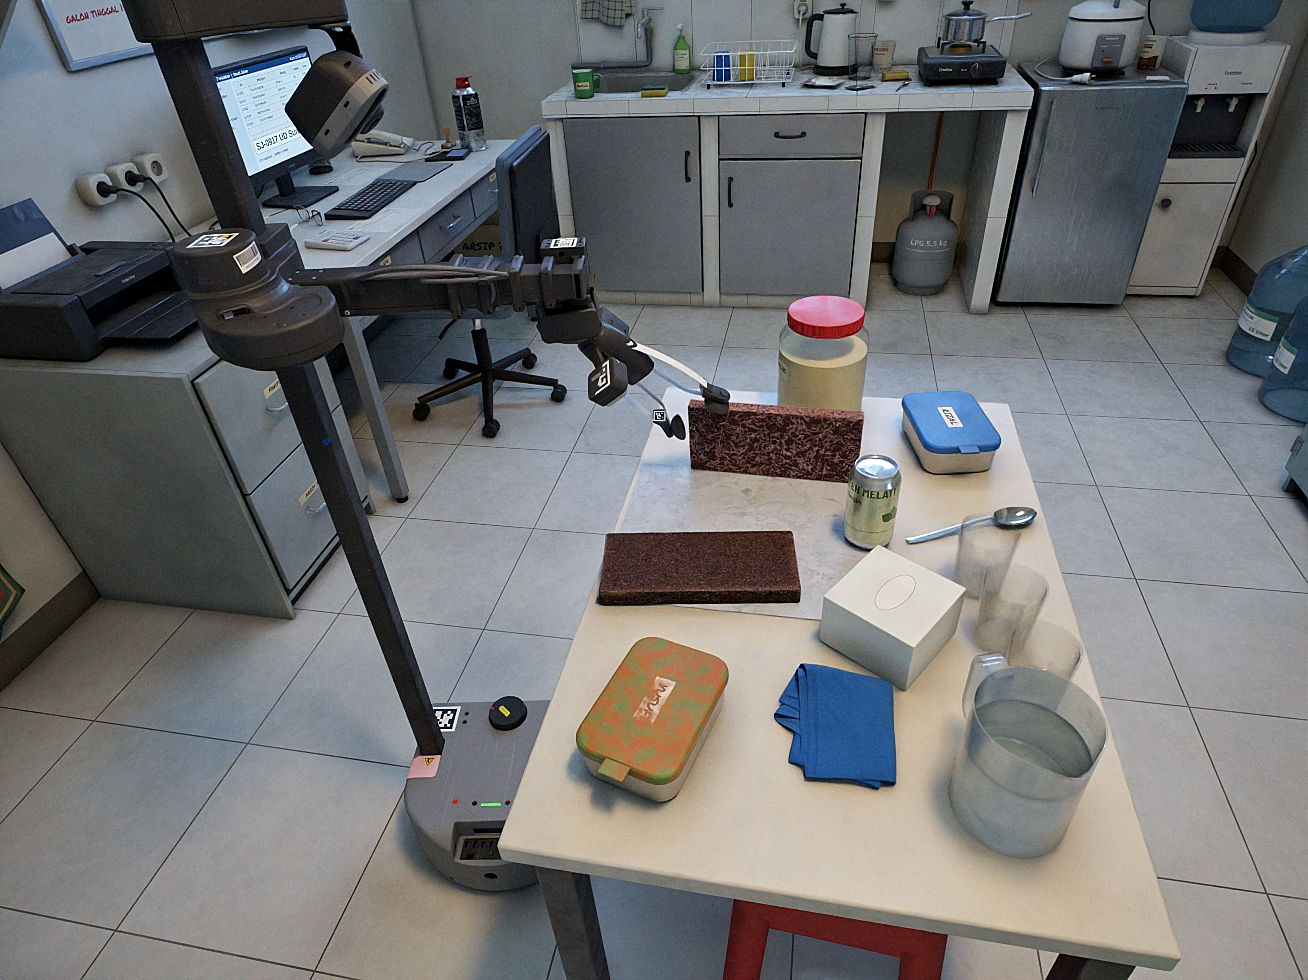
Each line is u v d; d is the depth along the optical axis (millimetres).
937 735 834
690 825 768
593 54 3495
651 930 1381
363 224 2303
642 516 1157
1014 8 3108
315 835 1561
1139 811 1506
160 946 1405
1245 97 2935
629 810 784
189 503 1859
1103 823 746
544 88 3626
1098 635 1861
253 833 1571
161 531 1940
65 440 1813
